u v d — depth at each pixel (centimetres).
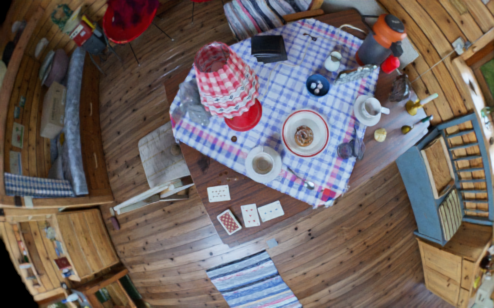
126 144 144.8
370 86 75.9
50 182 57.7
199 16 174.8
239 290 118.3
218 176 68.3
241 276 121.7
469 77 60.6
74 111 106.5
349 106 73.8
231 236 63.4
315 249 127.6
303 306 114.4
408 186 123.2
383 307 107.9
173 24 173.8
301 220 133.0
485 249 42.0
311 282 120.6
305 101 74.2
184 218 132.3
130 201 56.5
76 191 85.7
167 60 162.8
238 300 115.6
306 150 69.3
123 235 125.1
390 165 140.9
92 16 108.8
